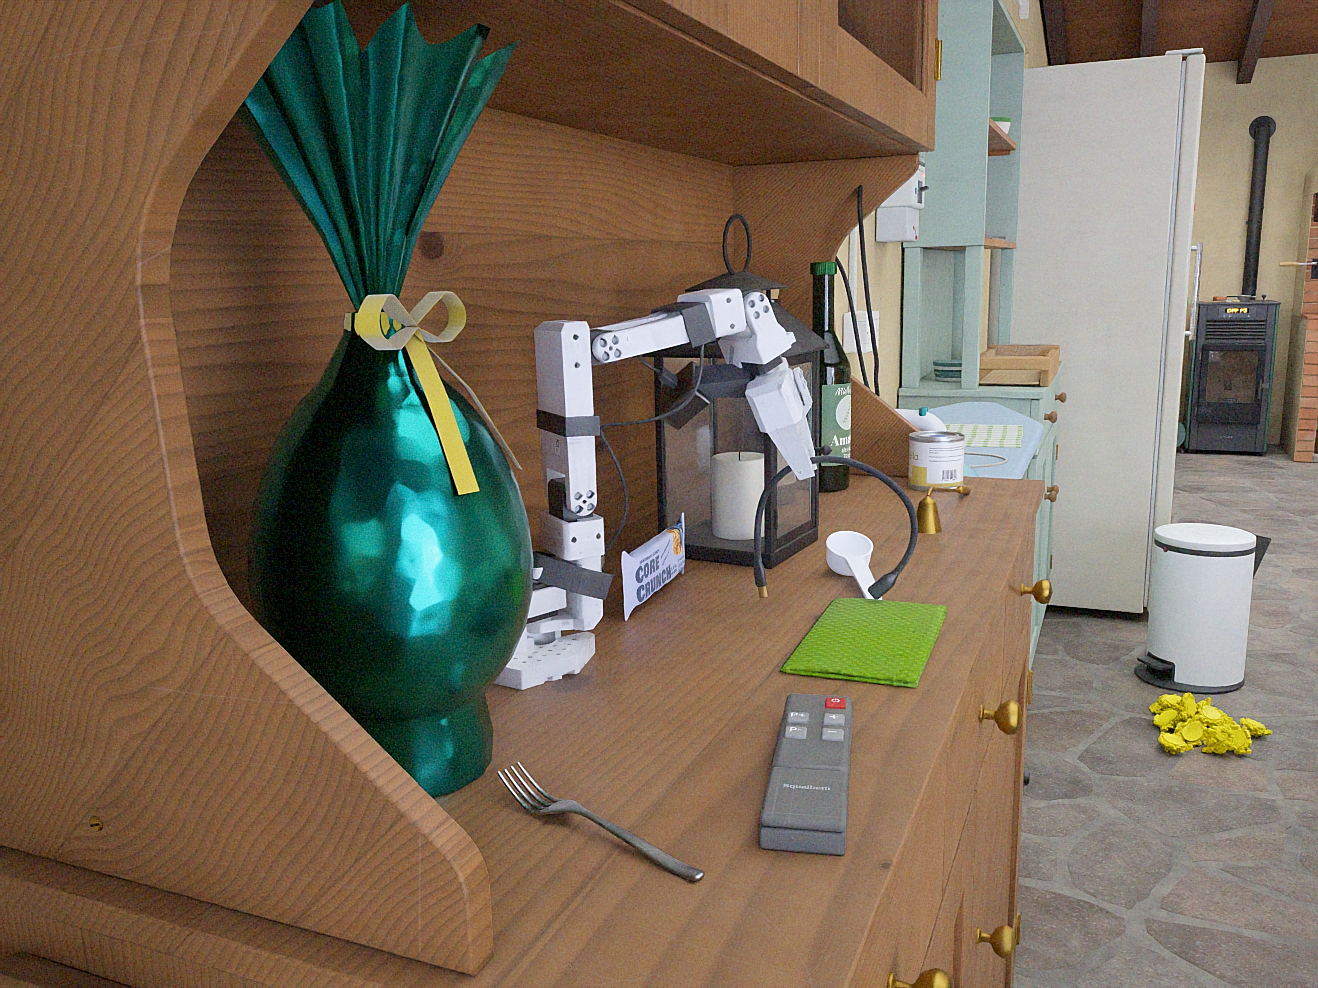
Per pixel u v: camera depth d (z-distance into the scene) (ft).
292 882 1.600
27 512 1.672
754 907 1.649
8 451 1.662
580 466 2.607
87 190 1.489
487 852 1.825
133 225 1.468
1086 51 21.802
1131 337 11.213
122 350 1.523
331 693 1.901
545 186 3.426
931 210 8.811
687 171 4.500
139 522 1.578
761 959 1.525
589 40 2.237
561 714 2.389
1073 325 11.412
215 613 1.561
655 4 1.990
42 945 1.828
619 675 2.612
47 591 1.691
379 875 1.527
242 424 2.303
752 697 2.459
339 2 1.562
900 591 3.232
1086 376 11.461
